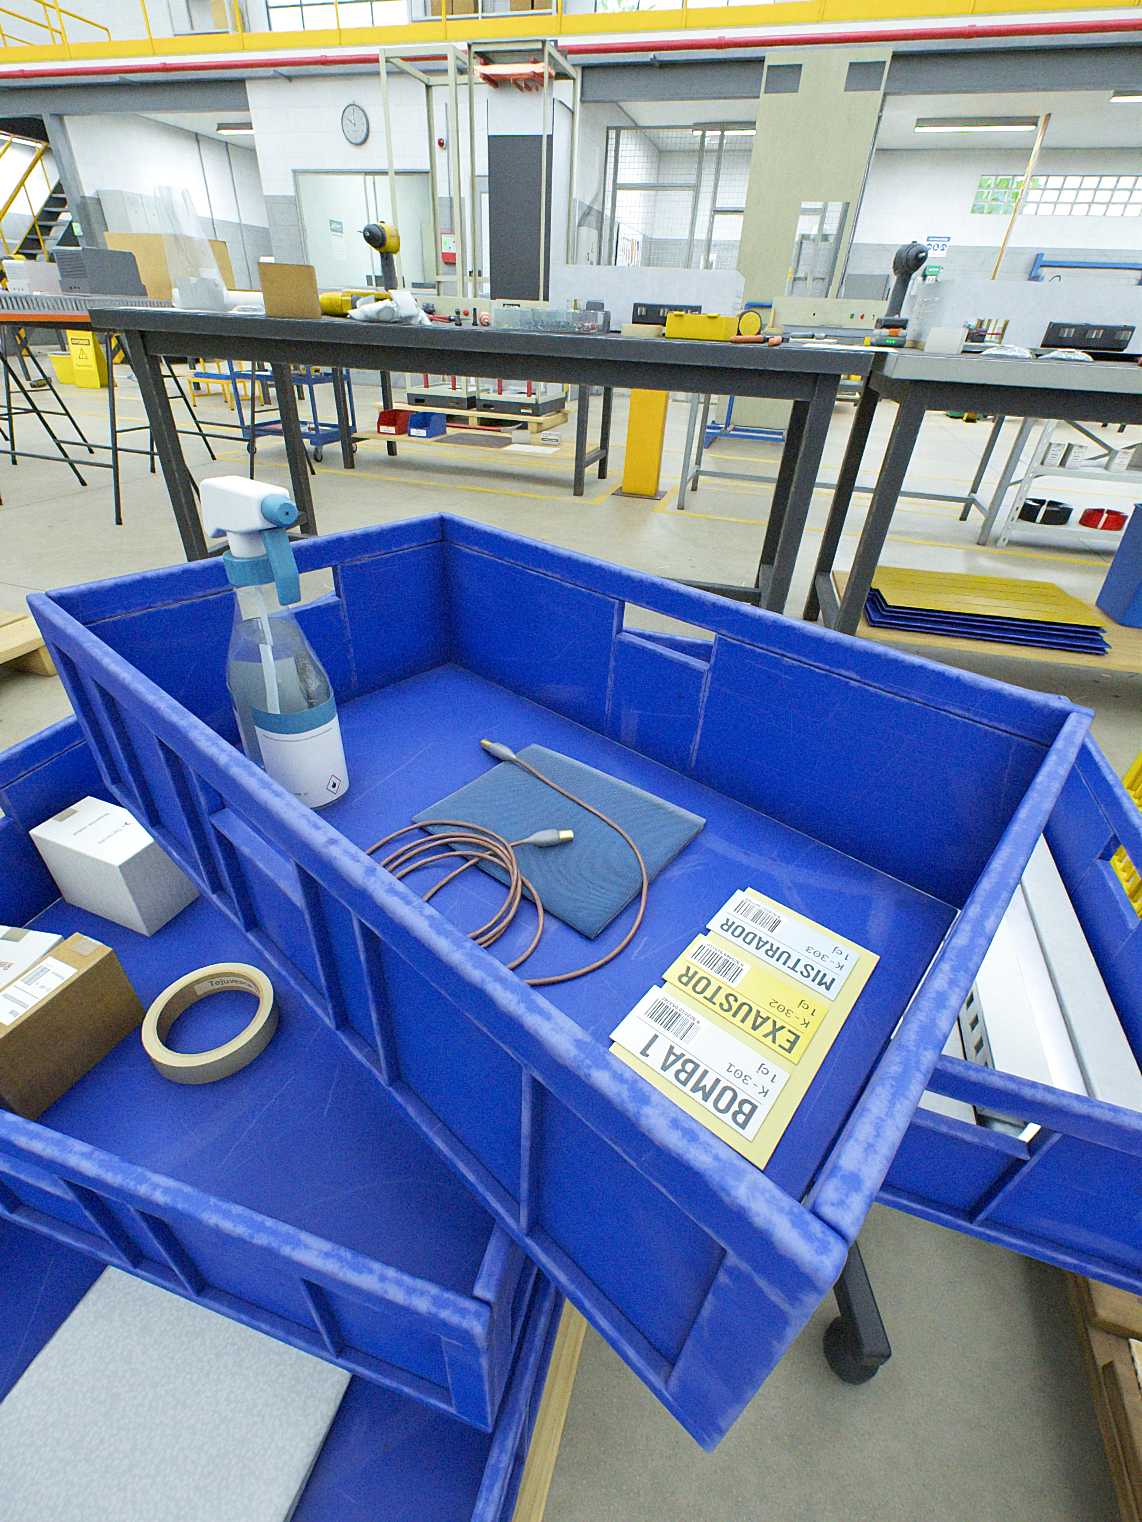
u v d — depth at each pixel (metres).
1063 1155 0.388
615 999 0.385
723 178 9.434
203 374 6.146
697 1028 0.369
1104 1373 0.596
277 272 1.640
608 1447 0.634
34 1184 0.354
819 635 0.447
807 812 0.509
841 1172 0.161
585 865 0.466
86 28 10.855
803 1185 0.306
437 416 4.218
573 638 0.601
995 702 0.391
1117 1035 0.507
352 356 1.730
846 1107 0.337
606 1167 0.213
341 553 0.589
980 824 0.425
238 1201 0.442
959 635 1.812
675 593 0.510
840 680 0.449
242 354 1.795
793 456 2.172
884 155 8.820
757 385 1.552
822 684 0.459
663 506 3.790
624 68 6.290
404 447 4.995
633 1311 0.247
